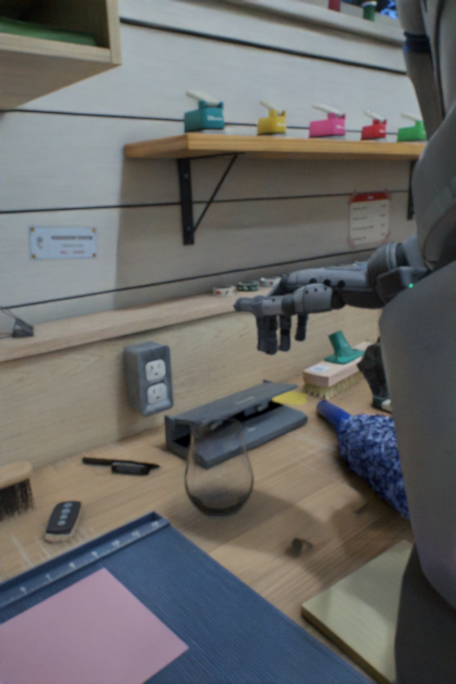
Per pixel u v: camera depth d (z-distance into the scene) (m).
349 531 0.610
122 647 0.452
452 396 0.075
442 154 0.091
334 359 1.043
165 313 0.872
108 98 0.840
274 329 0.588
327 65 1.134
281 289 0.549
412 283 0.404
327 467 0.750
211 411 0.795
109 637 0.462
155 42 0.873
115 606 0.497
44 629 0.473
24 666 0.437
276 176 1.102
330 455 0.783
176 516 0.650
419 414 0.083
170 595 0.508
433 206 0.095
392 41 1.230
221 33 0.937
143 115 0.884
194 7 0.893
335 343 1.068
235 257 1.073
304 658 0.435
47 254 0.824
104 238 0.882
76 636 0.465
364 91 1.226
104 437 0.839
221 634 0.462
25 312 0.821
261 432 0.824
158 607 0.494
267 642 0.452
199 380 0.943
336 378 0.998
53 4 0.561
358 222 1.302
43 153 0.793
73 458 0.802
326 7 1.175
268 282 1.059
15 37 0.442
